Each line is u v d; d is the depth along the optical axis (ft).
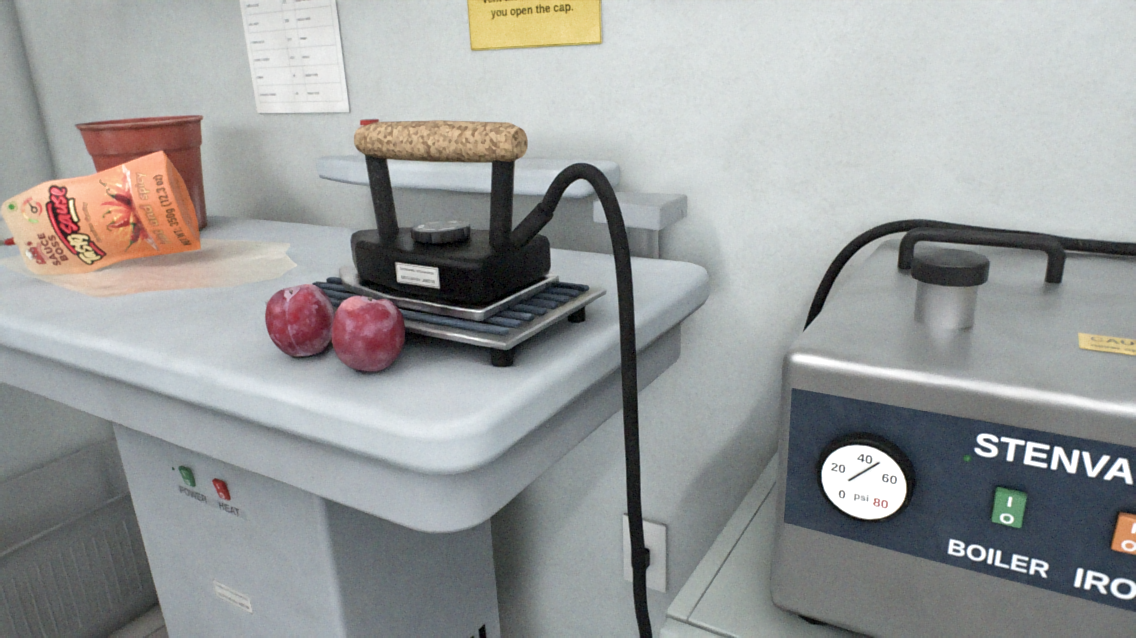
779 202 2.911
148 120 3.780
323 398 1.768
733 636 1.818
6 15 5.136
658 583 3.748
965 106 2.500
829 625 1.830
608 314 2.236
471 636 3.250
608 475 3.737
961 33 2.444
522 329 1.884
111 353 2.181
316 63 3.893
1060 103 2.365
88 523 5.074
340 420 1.724
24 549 4.745
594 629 4.106
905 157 2.639
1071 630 1.475
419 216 3.858
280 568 2.652
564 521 3.979
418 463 1.633
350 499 1.893
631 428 2.019
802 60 2.715
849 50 2.628
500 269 1.942
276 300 1.929
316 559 2.518
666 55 2.962
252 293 2.605
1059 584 1.459
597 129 3.208
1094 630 1.452
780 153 2.853
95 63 4.883
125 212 2.855
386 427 1.656
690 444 3.442
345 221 4.140
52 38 5.050
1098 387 1.368
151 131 3.376
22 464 5.607
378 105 3.777
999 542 1.495
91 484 5.946
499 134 1.877
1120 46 2.246
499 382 1.797
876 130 2.661
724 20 2.811
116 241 2.910
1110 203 2.376
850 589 1.695
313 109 4.001
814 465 1.648
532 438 1.952
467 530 3.129
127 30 4.614
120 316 2.419
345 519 2.526
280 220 4.410
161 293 2.655
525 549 4.192
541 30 3.194
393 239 2.145
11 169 5.293
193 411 2.149
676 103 3.000
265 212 4.457
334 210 4.158
